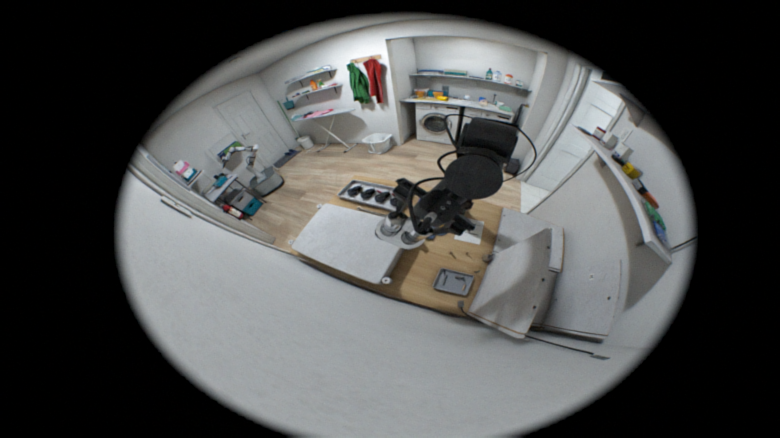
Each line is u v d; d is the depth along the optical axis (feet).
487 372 0.310
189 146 2.226
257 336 0.206
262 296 0.441
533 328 1.656
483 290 1.649
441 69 3.567
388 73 3.029
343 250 1.904
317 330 0.396
